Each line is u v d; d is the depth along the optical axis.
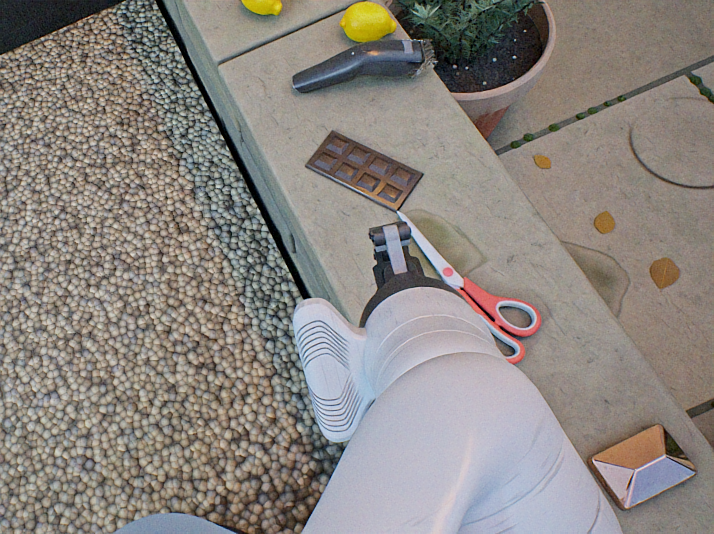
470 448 0.223
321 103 0.913
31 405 1.299
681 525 0.634
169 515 0.878
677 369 1.204
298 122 0.907
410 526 0.214
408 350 0.338
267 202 1.308
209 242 1.378
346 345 0.415
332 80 0.893
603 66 1.492
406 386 0.259
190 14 1.031
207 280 1.342
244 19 1.003
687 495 0.643
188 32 1.417
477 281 0.769
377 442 0.248
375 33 0.911
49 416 1.283
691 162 1.362
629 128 1.418
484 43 1.213
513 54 1.277
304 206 0.852
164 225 1.415
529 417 0.233
